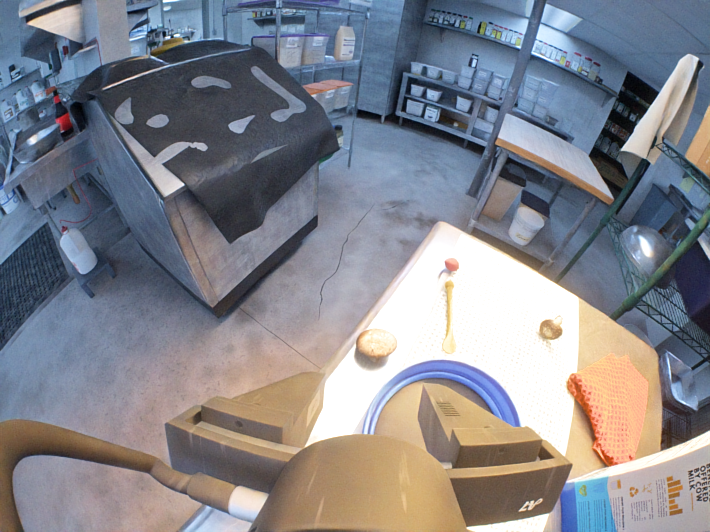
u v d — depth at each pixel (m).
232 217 0.862
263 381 1.103
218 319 1.270
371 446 0.063
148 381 0.982
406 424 0.263
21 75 0.987
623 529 0.096
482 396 0.287
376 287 1.535
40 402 0.688
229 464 0.071
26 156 0.556
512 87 1.594
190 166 0.681
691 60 0.237
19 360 0.759
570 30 1.699
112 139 0.615
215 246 0.941
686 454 0.079
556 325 0.339
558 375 0.317
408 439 0.252
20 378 0.700
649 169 2.237
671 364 0.728
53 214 1.607
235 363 1.135
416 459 0.060
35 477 0.418
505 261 0.465
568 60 2.130
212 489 0.057
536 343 0.352
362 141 2.889
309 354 1.223
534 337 0.359
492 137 1.941
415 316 0.368
